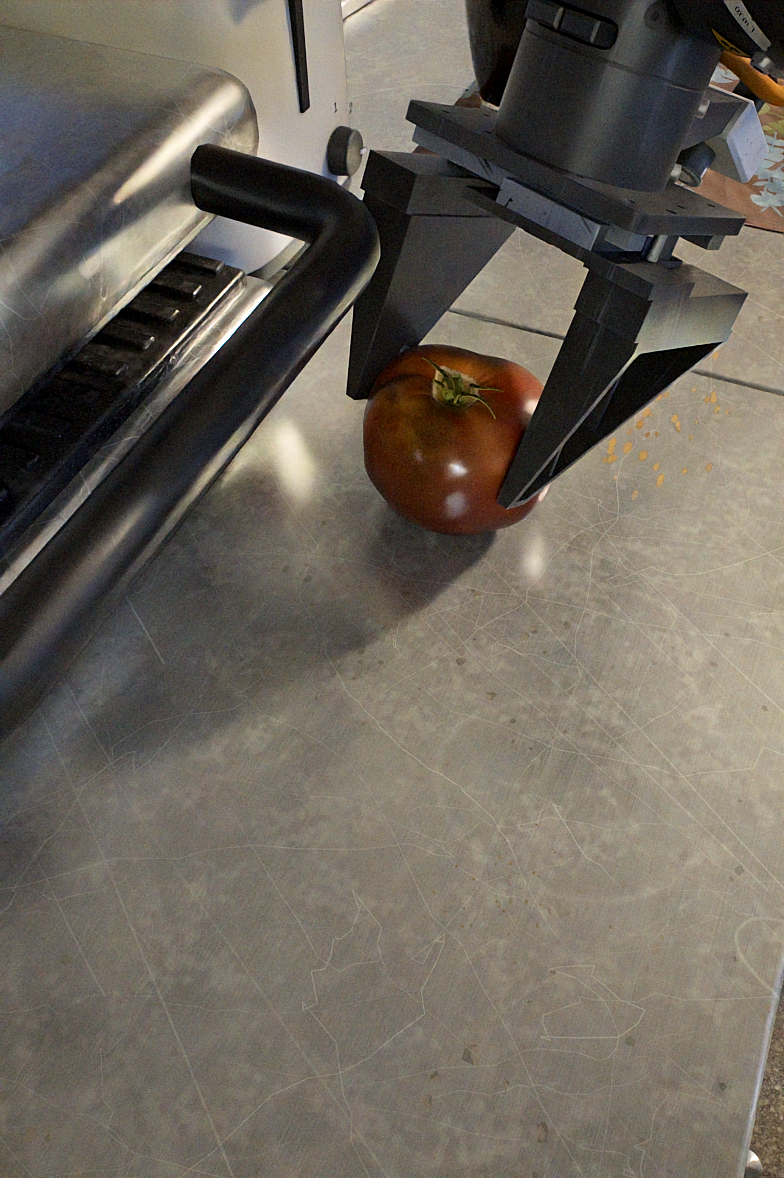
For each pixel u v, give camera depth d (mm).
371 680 366
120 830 330
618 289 313
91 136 332
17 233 297
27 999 297
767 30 250
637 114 313
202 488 264
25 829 331
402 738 351
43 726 356
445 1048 287
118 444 369
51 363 312
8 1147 273
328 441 446
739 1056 284
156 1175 268
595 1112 276
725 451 438
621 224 304
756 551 402
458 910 312
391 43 700
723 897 313
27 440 358
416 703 360
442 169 374
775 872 318
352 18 727
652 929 307
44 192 310
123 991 298
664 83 309
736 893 314
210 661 372
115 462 365
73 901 315
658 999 294
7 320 287
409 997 296
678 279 316
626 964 301
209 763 346
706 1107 276
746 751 345
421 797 336
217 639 379
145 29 407
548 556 402
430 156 387
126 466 253
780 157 593
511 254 536
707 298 332
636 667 368
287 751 348
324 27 484
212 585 395
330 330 310
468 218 388
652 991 296
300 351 294
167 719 357
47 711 360
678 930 307
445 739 350
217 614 386
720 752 345
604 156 319
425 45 697
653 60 304
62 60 368
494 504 376
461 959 302
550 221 320
